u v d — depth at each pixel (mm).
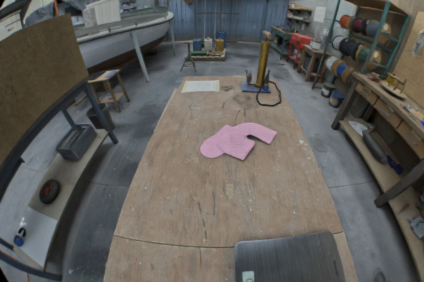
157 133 591
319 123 2287
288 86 3156
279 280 261
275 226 380
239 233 361
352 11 2164
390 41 1557
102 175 1305
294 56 4255
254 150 572
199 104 763
